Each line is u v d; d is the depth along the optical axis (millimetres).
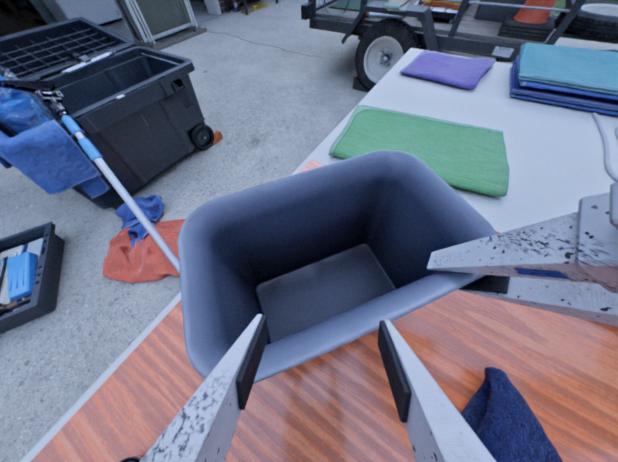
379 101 539
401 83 588
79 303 1024
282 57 2621
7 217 1336
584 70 493
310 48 2758
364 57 1880
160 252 1109
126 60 1414
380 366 229
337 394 217
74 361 890
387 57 1828
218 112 1953
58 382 852
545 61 520
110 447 200
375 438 198
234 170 1512
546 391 213
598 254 74
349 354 236
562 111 490
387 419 205
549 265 90
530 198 353
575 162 396
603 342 235
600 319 105
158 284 1064
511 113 491
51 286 1030
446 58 654
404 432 200
